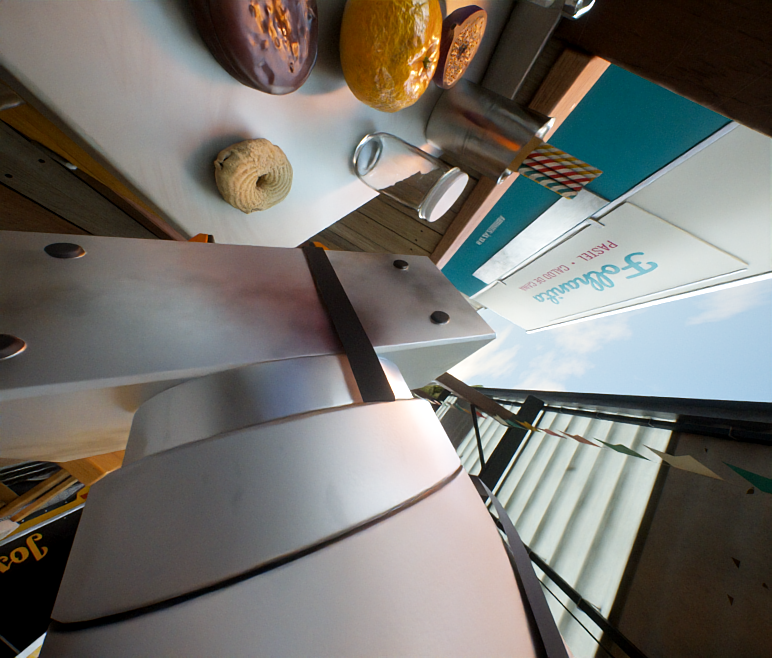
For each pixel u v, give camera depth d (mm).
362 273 88
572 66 273
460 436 3198
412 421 51
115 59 102
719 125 1306
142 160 133
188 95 127
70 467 404
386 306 78
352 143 235
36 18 84
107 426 59
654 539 1151
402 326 73
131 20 98
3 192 640
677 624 928
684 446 1330
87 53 96
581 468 1676
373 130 242
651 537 1160
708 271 1901
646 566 1106
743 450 1160
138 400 51
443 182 227
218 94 135
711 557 995
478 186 451
